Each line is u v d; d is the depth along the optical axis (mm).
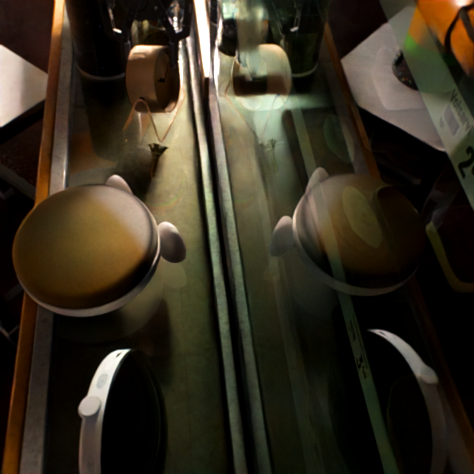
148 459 541
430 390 645
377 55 614
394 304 726
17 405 681
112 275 700
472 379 436
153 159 893
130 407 531
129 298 723
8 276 1766
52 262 705
